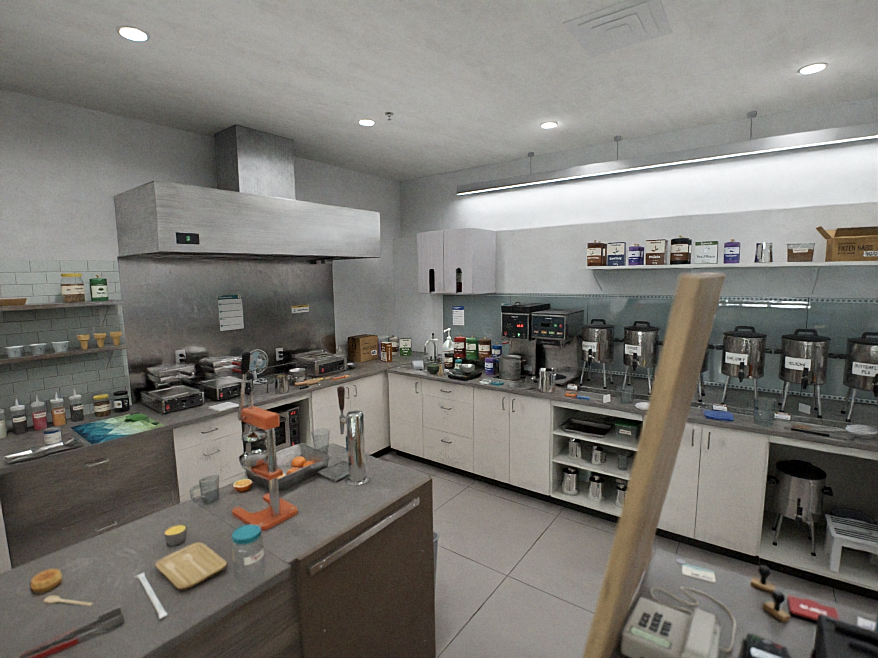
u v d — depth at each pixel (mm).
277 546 1444
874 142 2786
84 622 1110
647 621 1034
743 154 3145
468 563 2697
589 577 2545
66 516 2278
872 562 2376
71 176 2752
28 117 2561
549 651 2040
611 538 2920
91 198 2847
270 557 1386
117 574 1301
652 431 695
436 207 4988
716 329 3319
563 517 3192
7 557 2087
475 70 2422
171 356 3309
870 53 2200
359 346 4531
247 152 3274
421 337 5126
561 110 3039
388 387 4295
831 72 2429
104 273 2928
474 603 2361
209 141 3446
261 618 1294
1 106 2459
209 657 1167
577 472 3351
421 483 1868
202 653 1151
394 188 5210
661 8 1839
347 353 4759
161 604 1179
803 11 1848
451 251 4185
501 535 2985
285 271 4075
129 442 2509
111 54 2132
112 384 3001
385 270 5167
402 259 5180
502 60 2309
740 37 2073
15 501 2106
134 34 1954
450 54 2238
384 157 4199
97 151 2856
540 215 4249
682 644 960
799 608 1093
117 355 3017
